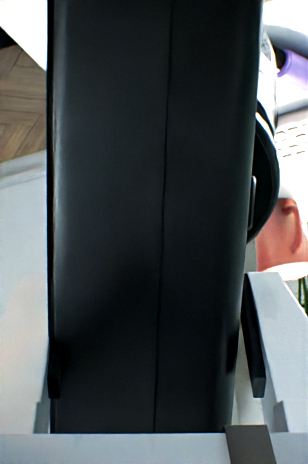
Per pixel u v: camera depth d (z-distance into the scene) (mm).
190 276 160
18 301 178
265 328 173
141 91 148
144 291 162
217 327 163
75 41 146
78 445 128
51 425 176
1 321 172
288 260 1216
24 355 163
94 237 159
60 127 152
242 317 183
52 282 164
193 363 167
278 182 190
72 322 166
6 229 2582
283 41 880
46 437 129
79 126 151
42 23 798
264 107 208
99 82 148
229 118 148
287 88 970
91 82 148
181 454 128
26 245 2548
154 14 143
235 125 149
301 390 157
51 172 155
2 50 2110
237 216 156
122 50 145
